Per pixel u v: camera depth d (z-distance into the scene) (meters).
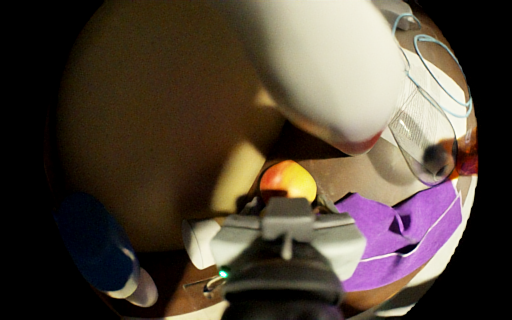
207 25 0.096
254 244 0.075
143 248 0.173
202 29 0.096
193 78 0.126
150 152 0.131
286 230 0.072
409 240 0.073
